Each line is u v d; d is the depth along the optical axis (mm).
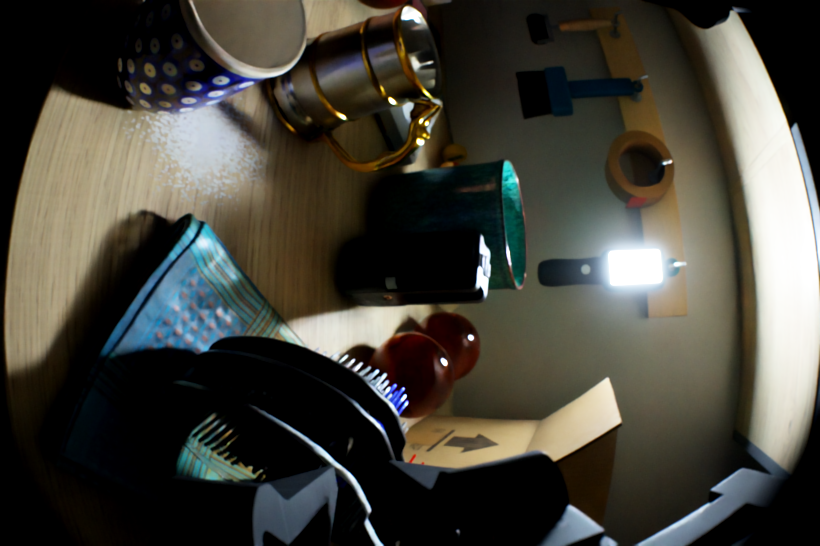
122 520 147
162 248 197
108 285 169
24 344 117
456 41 724
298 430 178
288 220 311
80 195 152
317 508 92
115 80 162
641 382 514
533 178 630
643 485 481
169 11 115
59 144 135
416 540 88
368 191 429
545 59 635
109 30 149
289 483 90
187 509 51
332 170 369
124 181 178
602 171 577
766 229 340
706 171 489
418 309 532
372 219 426
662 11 523
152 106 164
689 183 504
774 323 322
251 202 274
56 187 137
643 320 525
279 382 171
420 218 401
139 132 184
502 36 679
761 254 362
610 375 539
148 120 189
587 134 592
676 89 516
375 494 182
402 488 103
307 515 81
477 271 322
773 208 312
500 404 613
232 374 183
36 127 120
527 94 574
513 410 602
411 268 335
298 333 316
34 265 126
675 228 497
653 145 470
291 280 312
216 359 184
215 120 239
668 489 458
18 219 116
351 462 174
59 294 140
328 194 362
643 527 462
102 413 143
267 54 188
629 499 487
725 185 471
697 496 428
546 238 611
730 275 460
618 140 491
